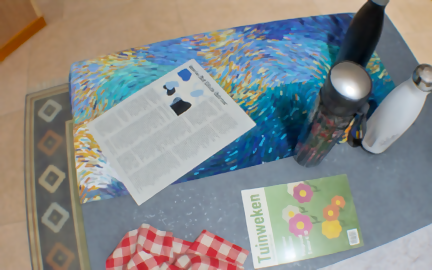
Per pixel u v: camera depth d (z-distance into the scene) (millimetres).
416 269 570
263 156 685
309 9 1935
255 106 734
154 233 616
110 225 631
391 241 599
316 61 786
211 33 822
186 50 804
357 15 612
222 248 606
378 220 620
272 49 802
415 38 1850
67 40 1873
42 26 1928
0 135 1611
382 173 662
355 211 629
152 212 641
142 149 696
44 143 1578
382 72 772
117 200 652
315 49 802
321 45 808
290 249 603
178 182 665
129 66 788
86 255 1347
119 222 633
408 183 650
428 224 609
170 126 717
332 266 586
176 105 739
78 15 1965
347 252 597
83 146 699
